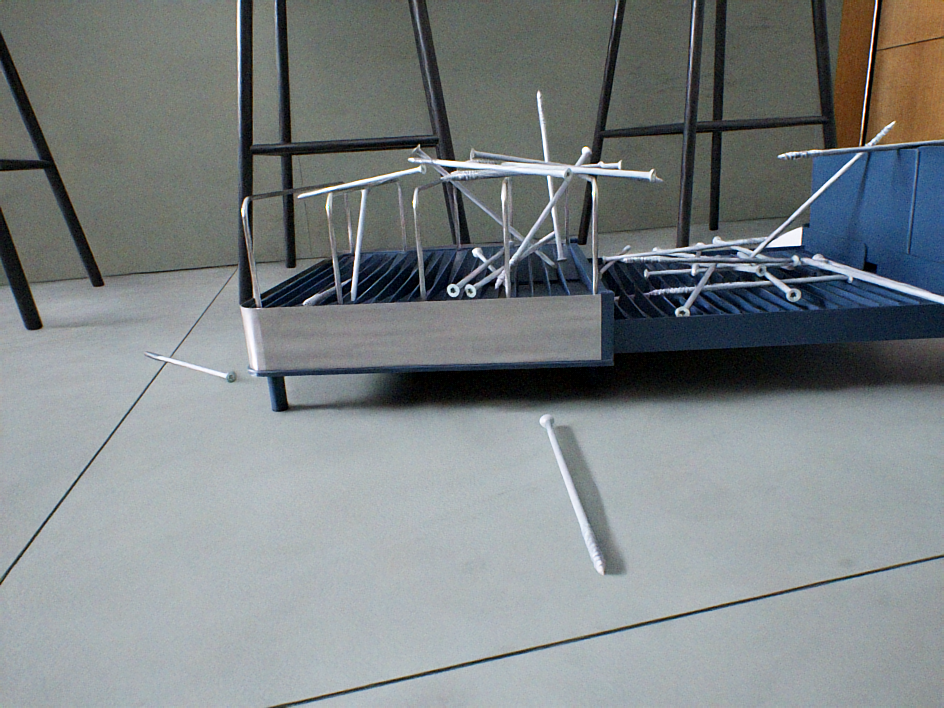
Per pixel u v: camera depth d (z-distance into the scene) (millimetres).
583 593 294
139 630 286
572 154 1454
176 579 321
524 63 1375
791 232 1033
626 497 372
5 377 669
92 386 624
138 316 920
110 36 1189
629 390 534
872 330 475
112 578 324
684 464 406
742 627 268
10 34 1153
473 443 453
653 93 1459
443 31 1320
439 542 339
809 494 364
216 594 308
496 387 559
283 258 1369
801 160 1594
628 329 487
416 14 897
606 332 480
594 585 299
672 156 1512
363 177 1362
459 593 298
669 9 1416
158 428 512
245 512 379
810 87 1546
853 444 419
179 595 308
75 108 1207
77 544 356
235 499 395
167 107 1241
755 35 1478
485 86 1369
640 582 299
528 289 577
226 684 253
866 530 328
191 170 1281
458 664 257
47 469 451
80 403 579
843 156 647
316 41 1270
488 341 488
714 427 456
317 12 1257
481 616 283
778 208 1616
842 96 2518
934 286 511
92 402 580
